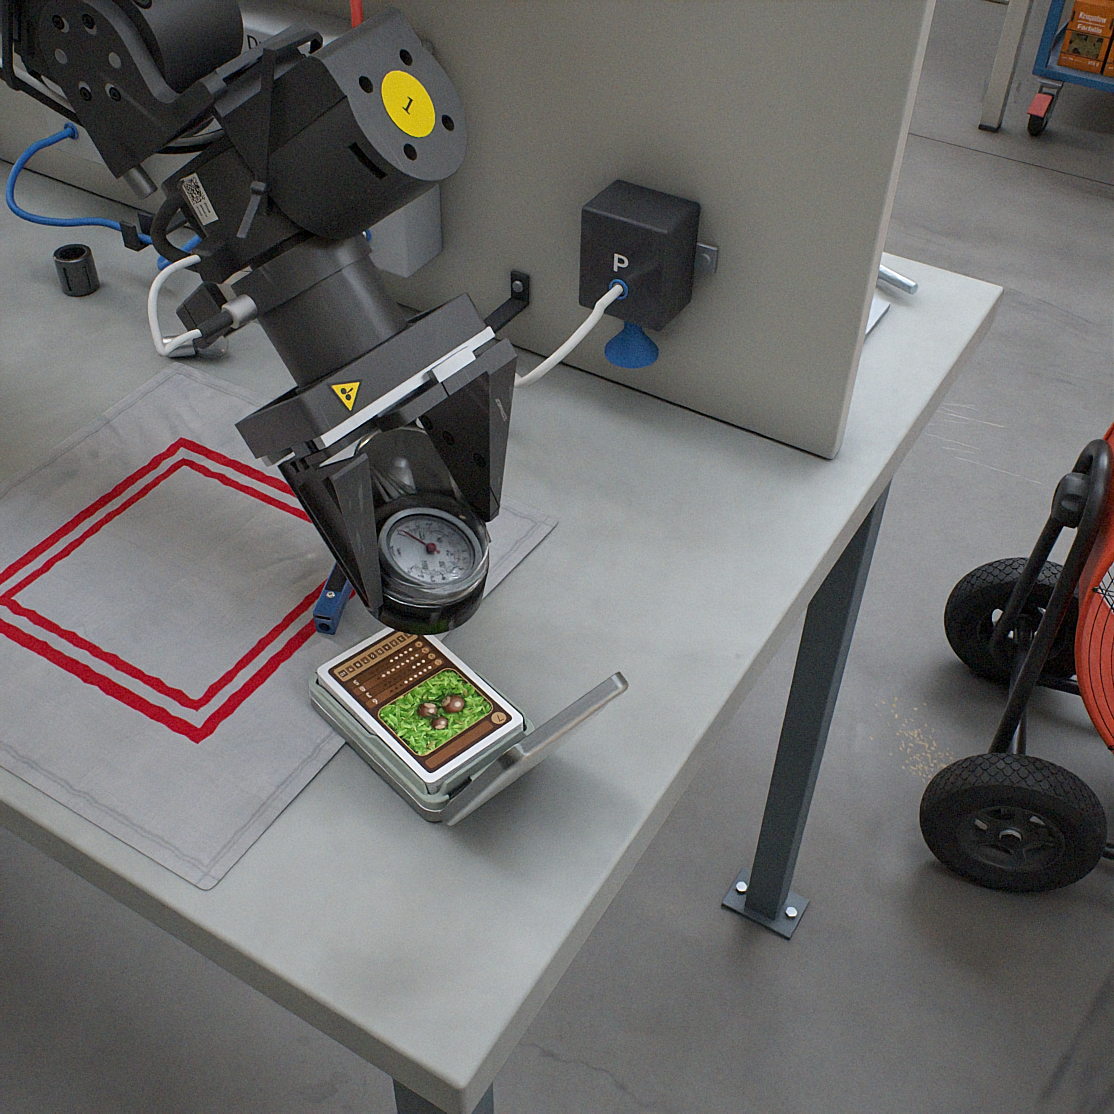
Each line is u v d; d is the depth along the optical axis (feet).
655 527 2.611
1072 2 11.370
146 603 2.426
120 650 2.337
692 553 2.556
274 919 1.946
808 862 5.298
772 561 2.542
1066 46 10.028
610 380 2.983
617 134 2.575
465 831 2.067
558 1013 4.801
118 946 4.976
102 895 5.139
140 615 2.403
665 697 2.280
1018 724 5.356
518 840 2.056
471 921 1.949
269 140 1.598
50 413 2.861
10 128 3.623
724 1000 4.848
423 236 2.912
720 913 5.119
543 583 2.487
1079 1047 4.732
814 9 2.218
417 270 3.095
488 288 3.005
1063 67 10.103
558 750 2.190
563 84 2.574
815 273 2.519
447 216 2.943
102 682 2.282
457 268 3.021
